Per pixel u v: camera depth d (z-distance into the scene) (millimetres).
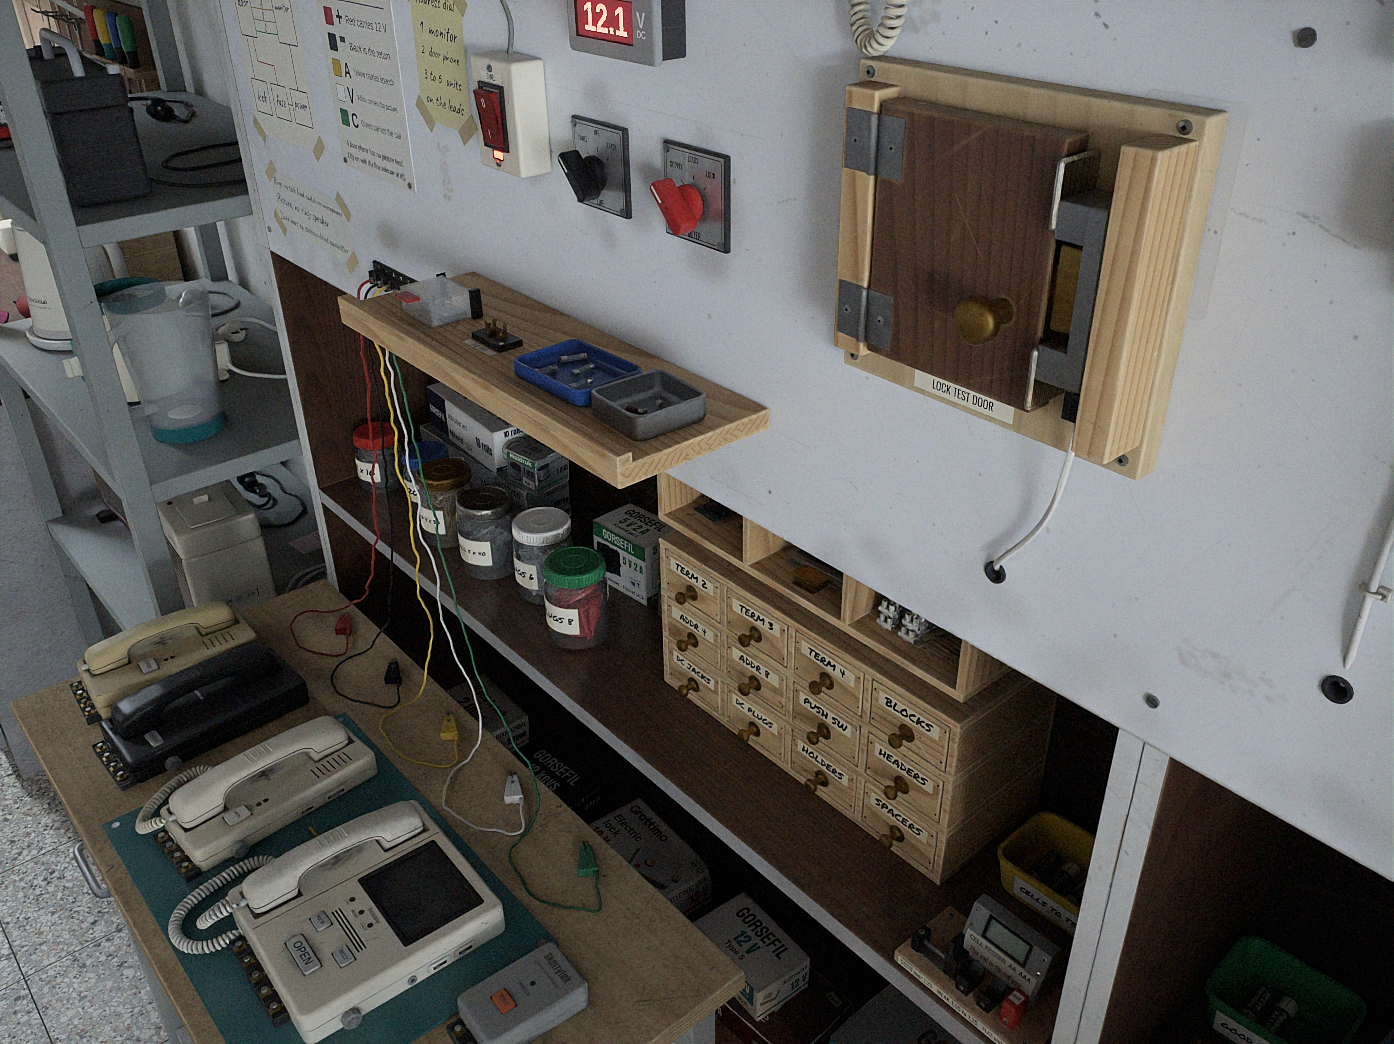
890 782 1027
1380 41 464
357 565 1743
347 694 1473
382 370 1249
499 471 1557
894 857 1054
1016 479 682
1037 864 1022
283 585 2099
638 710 1231
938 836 1002
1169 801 694
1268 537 573
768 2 702
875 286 663
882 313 665
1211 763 645
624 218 886
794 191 740
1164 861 734
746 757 1168
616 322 942
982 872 1038
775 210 759
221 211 1535
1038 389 595
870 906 1006
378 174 1172
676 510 1169
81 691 1459
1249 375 553
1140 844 705
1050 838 1050
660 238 861
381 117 1126
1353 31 471
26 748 2559
